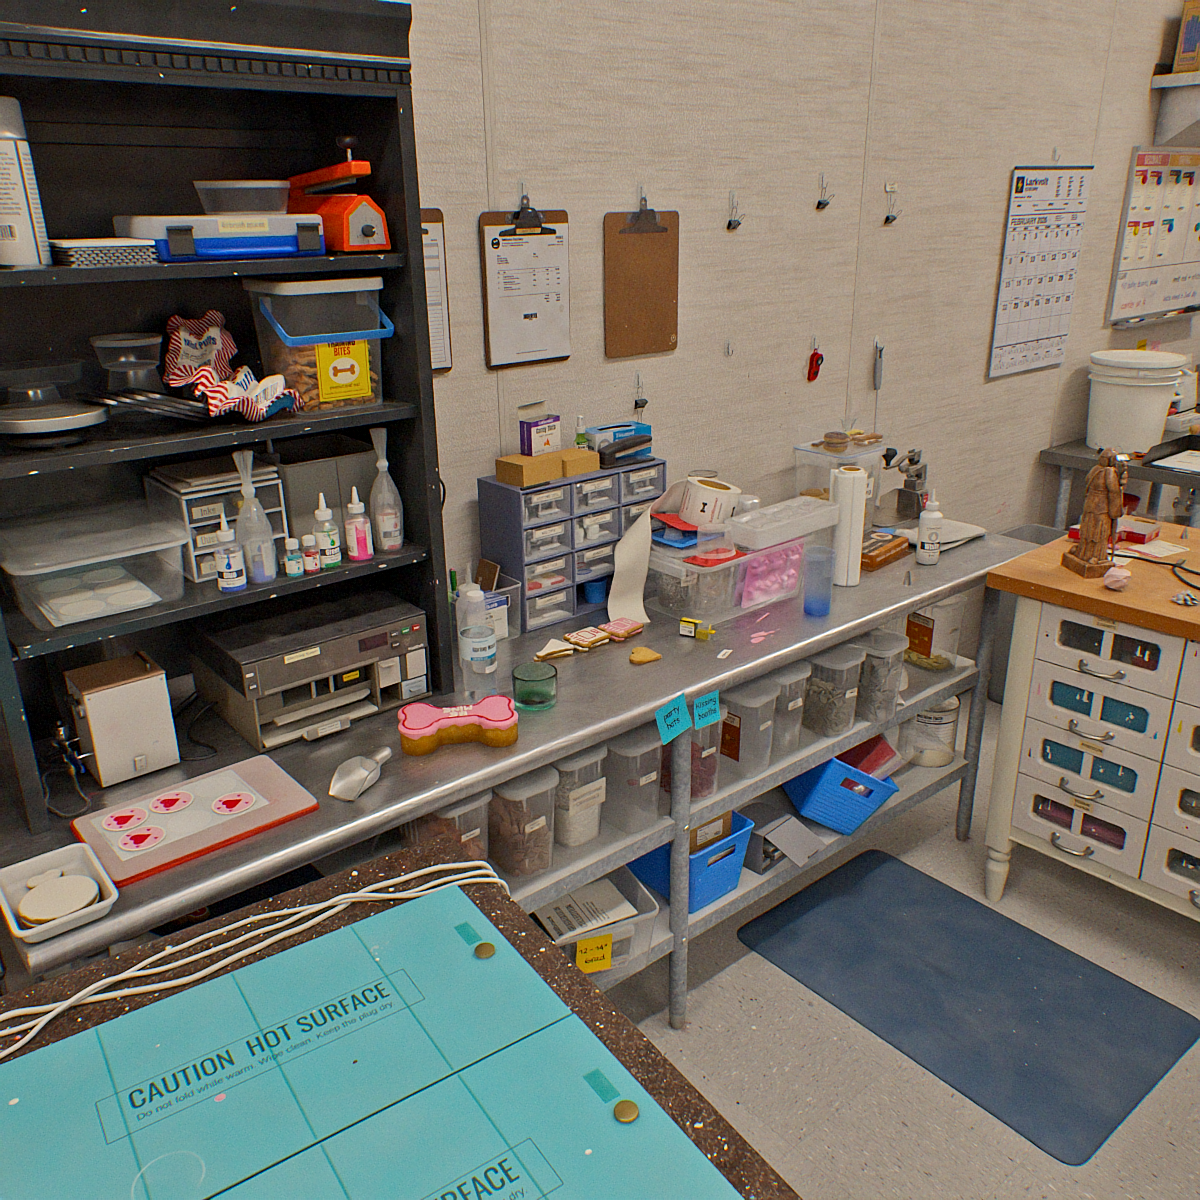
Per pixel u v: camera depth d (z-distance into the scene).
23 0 1.291
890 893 2.834
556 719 1.885
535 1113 1.112
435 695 1.984
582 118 2.244
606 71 2.252
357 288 1.709
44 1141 1.093
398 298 1.773
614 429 2.395
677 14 2.330
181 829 1.550
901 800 2.806
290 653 1.765
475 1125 1.099
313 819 1.593
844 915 2.750
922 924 2.714
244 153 1.801
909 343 3.197
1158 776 2.397
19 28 1.296
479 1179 1.039
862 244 2.932
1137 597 2.367
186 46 1.413
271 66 1.489
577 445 2.360
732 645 2.184
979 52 3.036
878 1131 2.145
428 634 1.981
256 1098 1.137
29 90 1.586
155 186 1.727
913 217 3.047
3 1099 1.145
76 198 1.661
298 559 1.754
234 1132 1.097
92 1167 1.063
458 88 2.047
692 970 2.589
